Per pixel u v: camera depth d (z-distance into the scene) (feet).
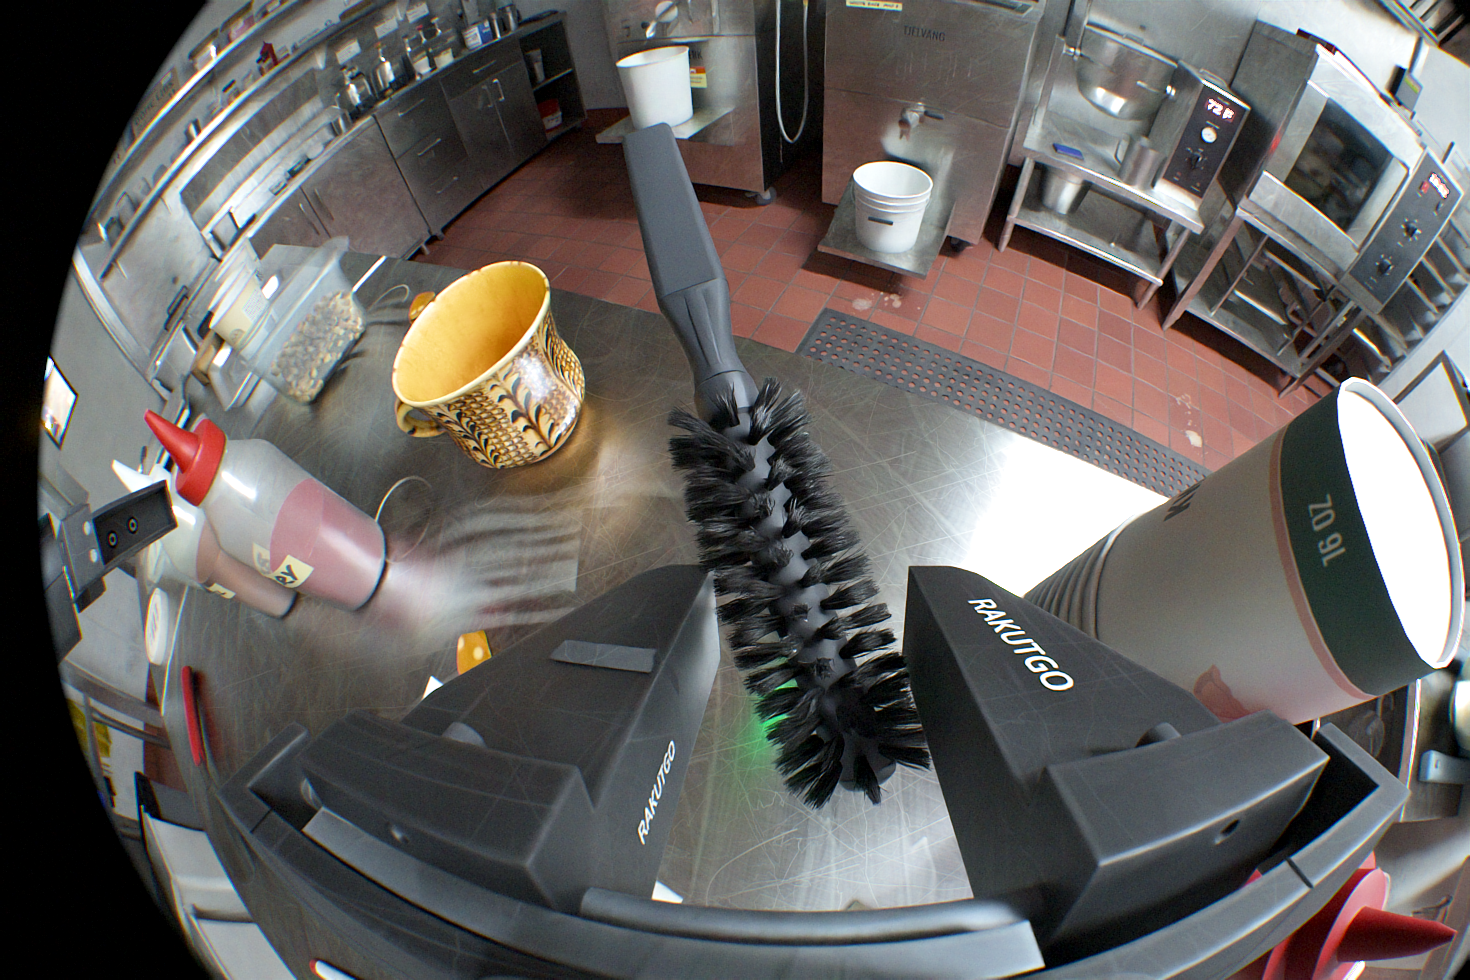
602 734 0.166
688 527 0.826
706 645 0.323
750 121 4.697
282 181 2.643
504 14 4.427
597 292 5.326
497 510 0.825
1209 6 2.547
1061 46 3.662
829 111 4.366
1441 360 1.995
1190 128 3.382
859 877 0.582
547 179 6.892
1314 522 0.222
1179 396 4.901
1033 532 0.838
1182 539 0.376
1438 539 0.189
